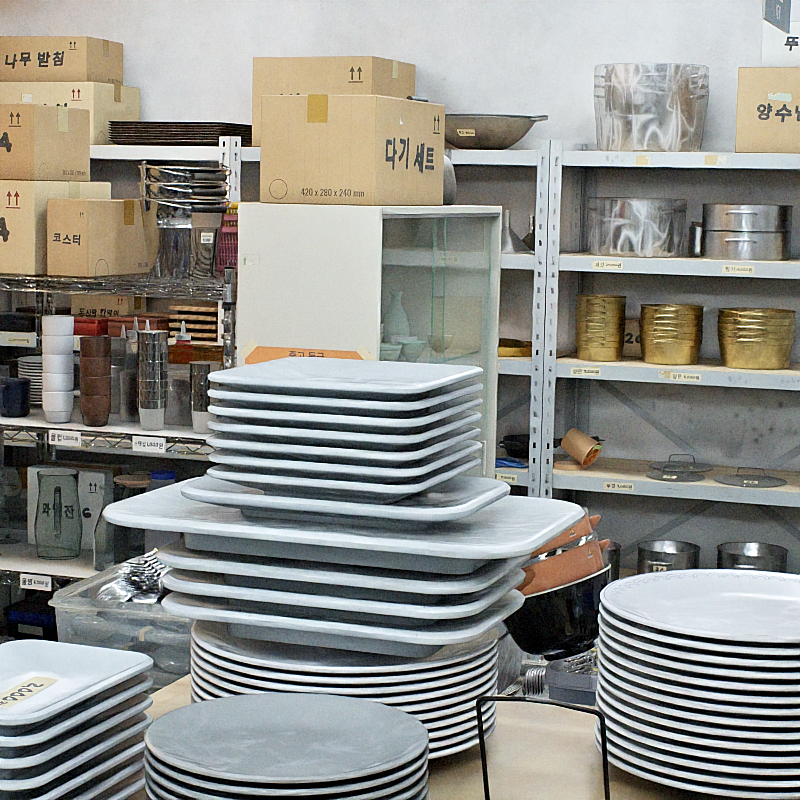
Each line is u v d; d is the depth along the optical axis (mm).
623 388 6099
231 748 1330
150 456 6755
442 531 1544
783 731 1502
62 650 1475
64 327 4207
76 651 1471
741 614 1575
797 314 5872
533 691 2242
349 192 3914
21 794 1338
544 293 5694
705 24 5877
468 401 1648
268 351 3959
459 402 1655
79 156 4423
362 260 3861
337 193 3925
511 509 1653
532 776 1558
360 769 1275
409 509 1496
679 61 5919
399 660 1594
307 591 1578
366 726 1376
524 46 6094
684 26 5901
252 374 1602
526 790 1521
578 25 6022
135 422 4283
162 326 6277
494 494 1585
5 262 4221
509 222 5838
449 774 1559
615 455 6133
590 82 6028
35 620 4878
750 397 5953
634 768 1504
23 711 1337
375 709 1395
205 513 1606
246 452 1552
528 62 6095
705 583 1662
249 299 3963
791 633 1510
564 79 6058
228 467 1586
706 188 5931
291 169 3961
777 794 1448
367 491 1505
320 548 1556
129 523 1548
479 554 1444
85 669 1449
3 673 1434
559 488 6214
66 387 4227
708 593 1646
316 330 3915
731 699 1442
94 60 6321
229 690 1575
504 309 6215
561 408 6182
